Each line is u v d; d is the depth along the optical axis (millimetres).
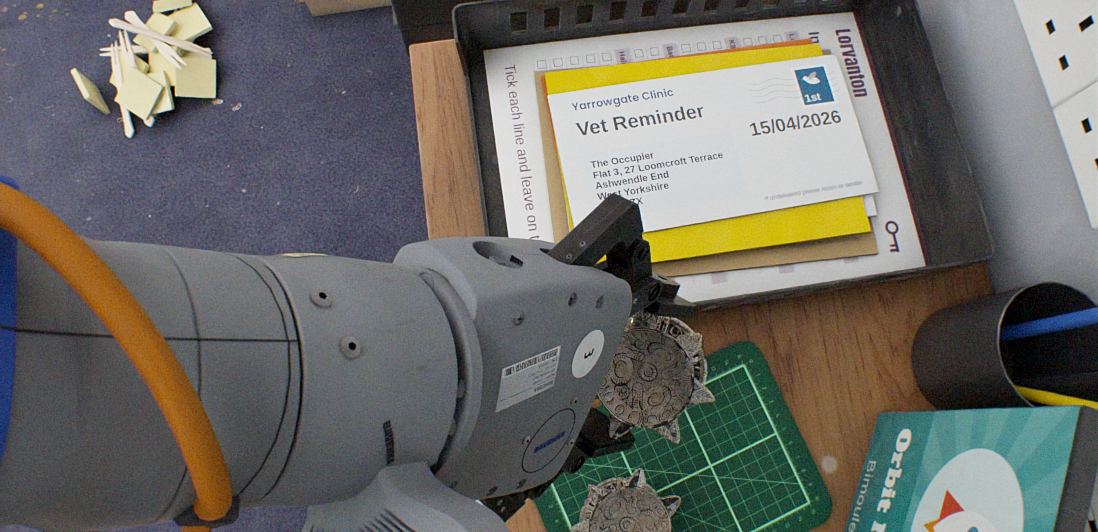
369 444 185
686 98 497
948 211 471
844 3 524
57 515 130
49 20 1417
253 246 1305
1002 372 377
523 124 505
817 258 482
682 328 363
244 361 158
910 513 378
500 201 493
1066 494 272
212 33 1412
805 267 483
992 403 401
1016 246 464
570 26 508
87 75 1387
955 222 465
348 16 1425
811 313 481
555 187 491
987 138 479
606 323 279
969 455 346
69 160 1341
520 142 501
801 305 483
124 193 1326
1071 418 285
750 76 502
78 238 124
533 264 253
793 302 483
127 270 148
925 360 454
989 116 473
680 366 341
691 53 521
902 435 421
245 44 1407
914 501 379
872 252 483
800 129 493
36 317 124
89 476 130
